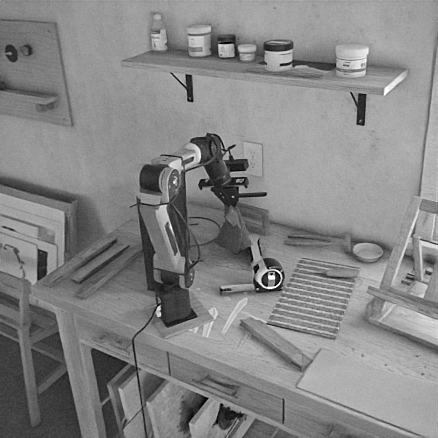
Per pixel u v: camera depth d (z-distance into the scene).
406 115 1.609
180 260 1.462
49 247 2.460
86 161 2.405
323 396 1.288
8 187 2.557
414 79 1.558
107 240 1.922
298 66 1.633
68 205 2.374
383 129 1.661
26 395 2.596
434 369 1.345
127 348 1.621
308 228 1.942
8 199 2.560
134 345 1.641
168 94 2.029
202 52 1.789
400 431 1.194
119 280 1.743
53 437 2.378
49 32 2.191
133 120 2.169
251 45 1.719
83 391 1.903
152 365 1.634
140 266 1.805
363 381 1.313
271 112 1.837
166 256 1.441
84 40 2.137
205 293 1.660
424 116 1.584
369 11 1.549
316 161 1.822
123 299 1.656
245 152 1.947
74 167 2.462
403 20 1.512
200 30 1.756
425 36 1.499
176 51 1.899
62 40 2.197
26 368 2.318
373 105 1.648
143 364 1.659
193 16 1.846
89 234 2.595
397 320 1.508
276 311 1.561
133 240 1.951
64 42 2.196
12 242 2.576
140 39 1.997
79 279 1.730
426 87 1.550
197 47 1.782
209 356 1.425
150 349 1.608
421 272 1.589
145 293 1.676
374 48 1.581
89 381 1.871
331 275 1.683
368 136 1.695
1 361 2.806
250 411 1.486
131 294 1.675
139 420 1.994
